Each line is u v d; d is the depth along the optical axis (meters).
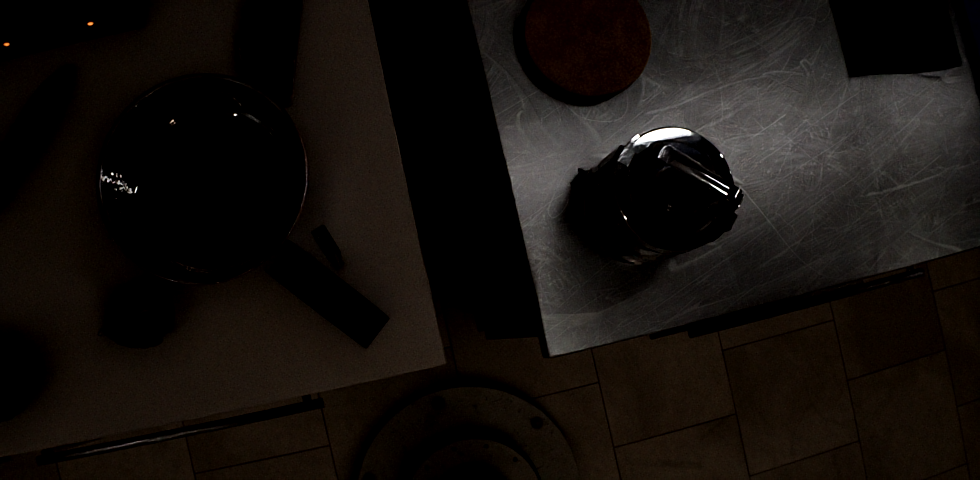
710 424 1.893
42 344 0.874
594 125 0.976
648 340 1.897
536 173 0.961
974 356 1.996
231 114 0.925
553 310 0.946
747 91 1.005
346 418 1.800
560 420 1.854
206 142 0.919
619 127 0.980
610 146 0.976
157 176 0.908
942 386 1.975
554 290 0.949
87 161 0.903
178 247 0.902
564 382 1.864
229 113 0.925
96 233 0.895
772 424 1.910
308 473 1.776
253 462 1.765
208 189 0.913
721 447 1.890
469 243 1.569
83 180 0.900
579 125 0.974
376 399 1.812
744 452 1.895
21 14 0.850
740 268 0.978
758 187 0.992
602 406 1.868
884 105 1.027
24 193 0.890
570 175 0.966
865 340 1.962
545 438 1.799
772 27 1.020
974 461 1.965
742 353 1.921
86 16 0.859
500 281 1.300
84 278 0.888
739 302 0.973
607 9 0.961
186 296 0.900
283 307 0.911
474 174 1.330
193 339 0.896
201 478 1.747
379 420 1.808
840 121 1.016
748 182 0.991
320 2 0.955
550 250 0.953
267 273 0.913
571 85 0.945
